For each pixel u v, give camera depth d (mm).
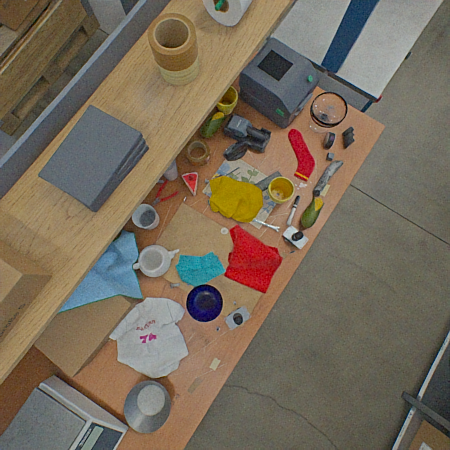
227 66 719
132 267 1077
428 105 2261
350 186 2138
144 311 1111
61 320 1001
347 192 2129
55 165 606
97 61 660
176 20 630
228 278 1144
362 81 1339
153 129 687
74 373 968
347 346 1925
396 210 2102
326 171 1199
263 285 1126
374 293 1990
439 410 1728
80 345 985
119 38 678
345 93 1406
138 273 1154
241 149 1205
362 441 1820
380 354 1915
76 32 2248
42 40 2051
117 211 649
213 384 1075
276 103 1140
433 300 1981
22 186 660
